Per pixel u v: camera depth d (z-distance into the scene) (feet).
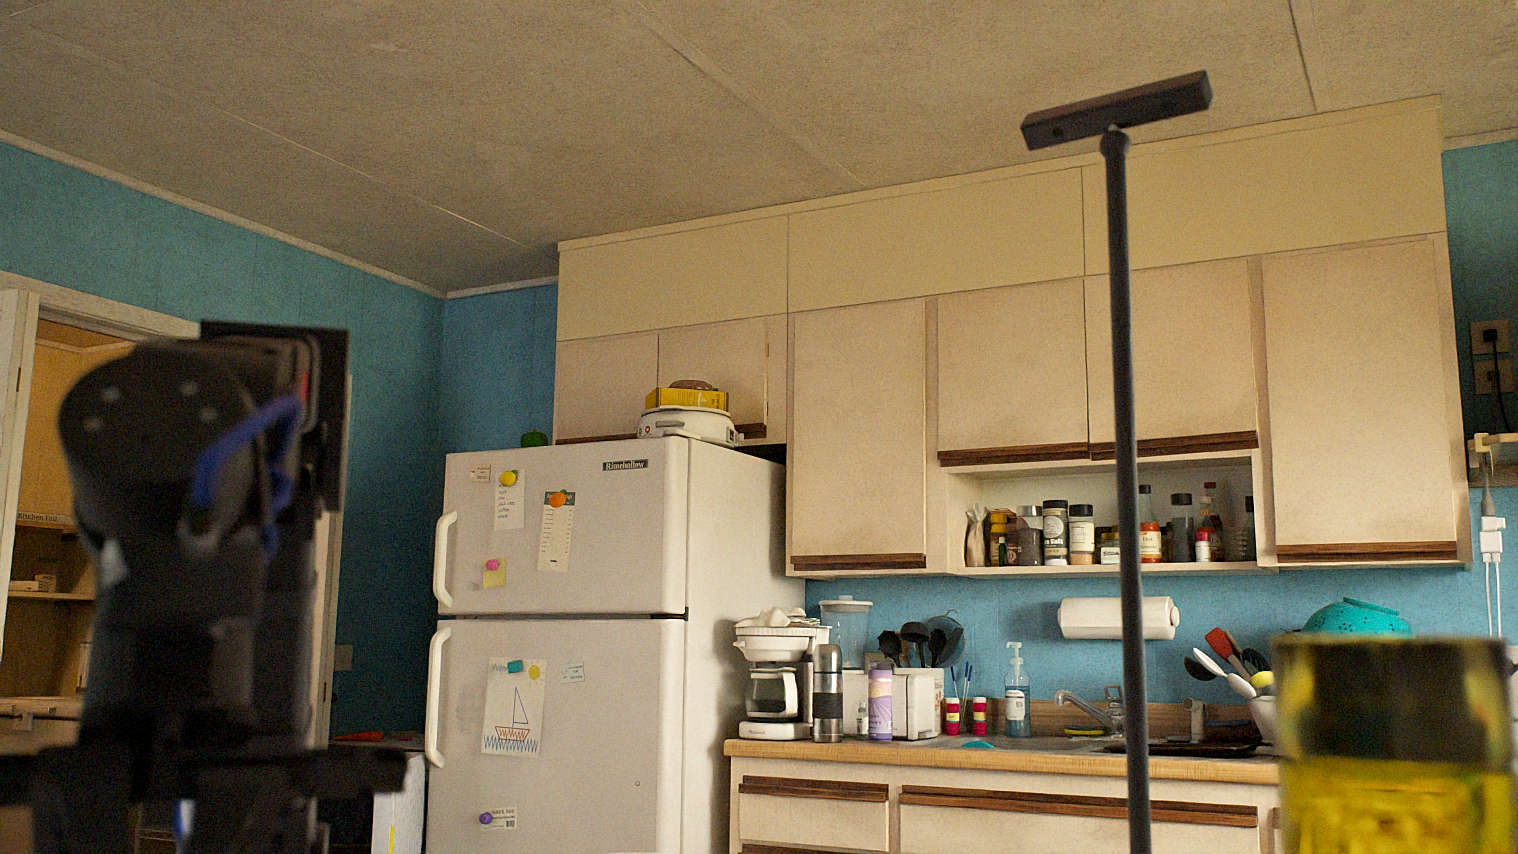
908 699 10.882
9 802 1.445
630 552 10.788
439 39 9.247
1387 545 9.574
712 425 11.550
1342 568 10.665
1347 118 10.217
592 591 10.906
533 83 9.947
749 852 10.579
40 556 18.191
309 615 2.666
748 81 9.871
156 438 1.484
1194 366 10.456
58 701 15.335
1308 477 9.928
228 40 9.298
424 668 15.033
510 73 9.779
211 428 1.510
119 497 1.466
